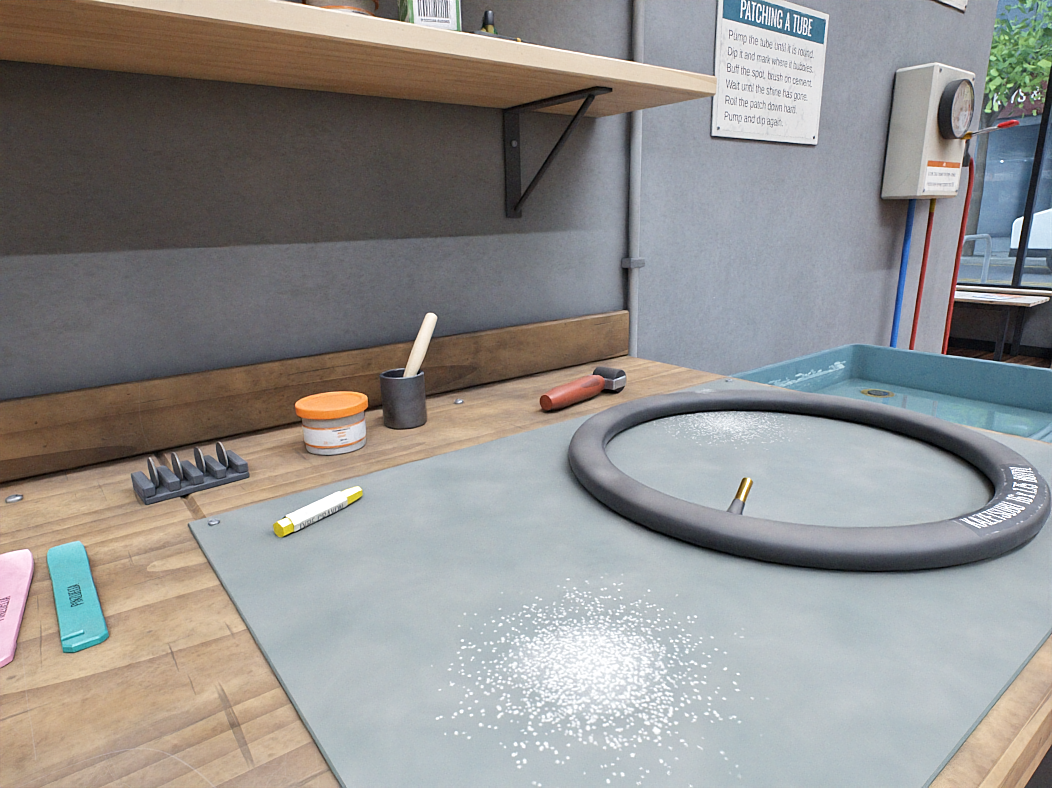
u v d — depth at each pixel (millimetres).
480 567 398
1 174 528
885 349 1304
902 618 339
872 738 263
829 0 1165
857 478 516
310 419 593
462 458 580
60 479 562
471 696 291
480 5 754
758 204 1160
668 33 943
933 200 1474
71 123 549
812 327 1363
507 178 821
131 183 583
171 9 413
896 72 1349
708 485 510
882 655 311
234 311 659
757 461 557
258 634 339
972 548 379
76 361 585
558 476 535
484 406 749
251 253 657
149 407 610
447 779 248
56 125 543
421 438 645
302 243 686
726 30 1010
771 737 264
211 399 642
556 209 884
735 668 305
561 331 906
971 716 273
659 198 1002
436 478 537
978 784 244
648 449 591
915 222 1556
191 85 596
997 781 249
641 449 592
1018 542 394
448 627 341
